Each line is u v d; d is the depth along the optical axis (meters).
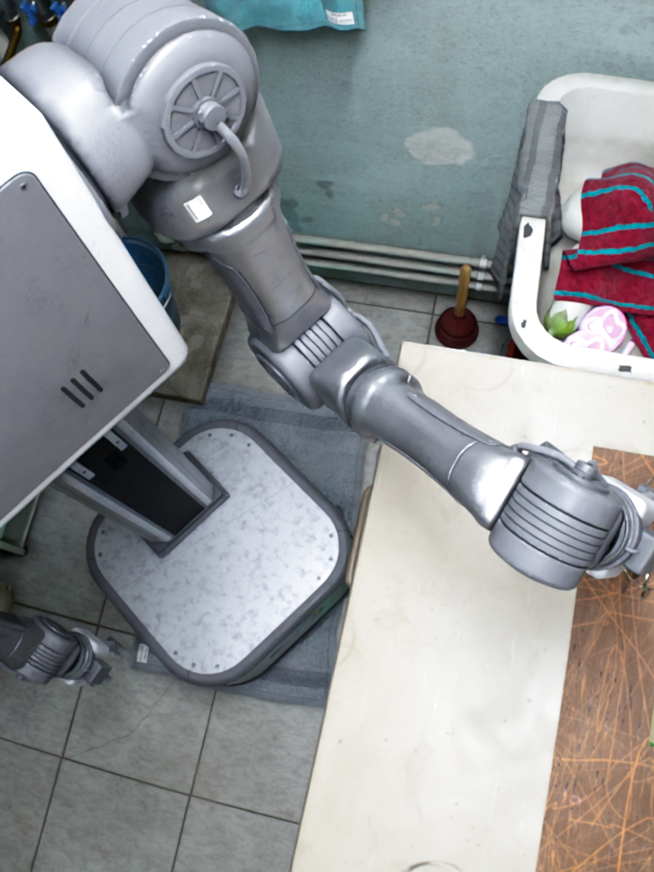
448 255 1.600
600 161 1.125
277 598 1.310
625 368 0.848
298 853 0.628
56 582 1.631
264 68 1.196
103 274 0.396
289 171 1.462
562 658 0.667
